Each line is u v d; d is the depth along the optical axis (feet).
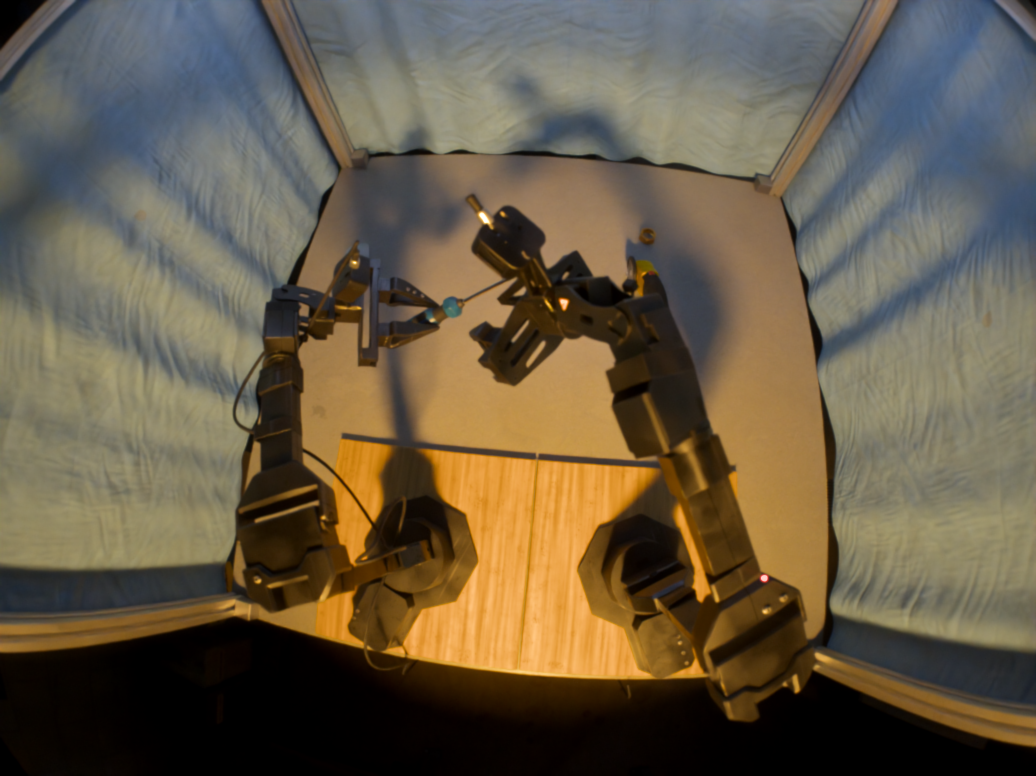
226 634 3.979
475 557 2.372
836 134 2.380
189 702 3.143
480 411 2.738
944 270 1.560
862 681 1.580
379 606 2.150
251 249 2.590
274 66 2.240
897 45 1.505
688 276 3.024
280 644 4.288
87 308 1.339
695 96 2.712
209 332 2.246
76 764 1.661
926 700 1.075
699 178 3.351
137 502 1.648
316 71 2.546
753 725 3.993
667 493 2.486
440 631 2.259
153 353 1.794
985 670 0.909
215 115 1.879
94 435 1.421
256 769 3.507
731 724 4.029
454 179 3.384
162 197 1.661
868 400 2.222
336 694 4.287
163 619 1.617
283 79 2.381
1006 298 1.136
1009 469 1.099
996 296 1.196
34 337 1.043
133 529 1.608
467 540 2.405
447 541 2.336
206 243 2.077
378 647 2.072
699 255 3.084
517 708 4.250
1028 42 0.521
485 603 2.311
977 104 1.077
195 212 1.947
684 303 2.952
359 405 2.771
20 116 0.682
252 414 2.704
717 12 2.007
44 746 1.324
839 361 2.493
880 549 1.937
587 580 2.313
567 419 2.707
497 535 2.439
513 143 3.387
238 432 2.599
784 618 0.957
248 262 2.529
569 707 4.238
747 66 2.308
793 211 3.159
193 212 1.927
